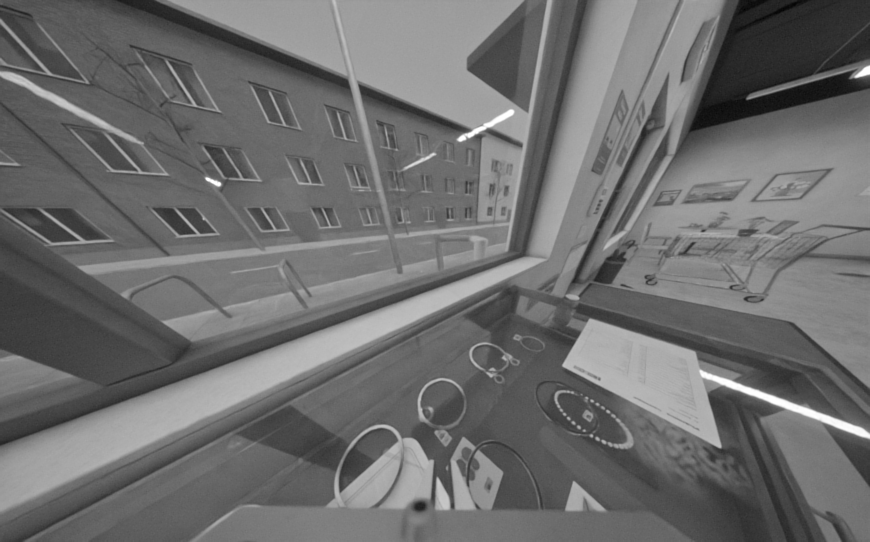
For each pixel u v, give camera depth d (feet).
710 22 2.785
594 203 2.972
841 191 8.478
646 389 0.769
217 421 0.708
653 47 1.945
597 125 1.849
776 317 4.753
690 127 10.222
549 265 2.920
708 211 11.396
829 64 7.318
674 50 2.462
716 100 9.449
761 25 5.559
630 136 2.800
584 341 1.072
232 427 0.745
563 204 2.293
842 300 5.386
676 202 12.178
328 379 0.965
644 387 0.778
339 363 0.970
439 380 0.853
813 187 8.862
